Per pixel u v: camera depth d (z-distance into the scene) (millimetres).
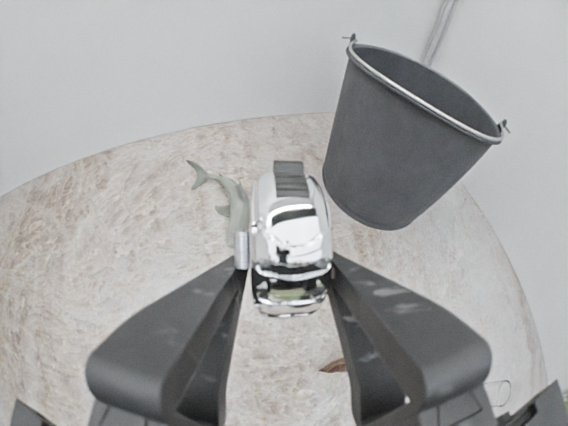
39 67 210
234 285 80
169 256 358
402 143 267
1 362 142
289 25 391
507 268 430
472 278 403
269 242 69
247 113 566
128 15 248
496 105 387
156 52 343
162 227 384
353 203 413
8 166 307
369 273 72
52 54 212
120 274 325
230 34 373
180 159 476
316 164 515
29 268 279
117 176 432
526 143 336
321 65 504
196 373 62
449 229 468
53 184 395
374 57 364
